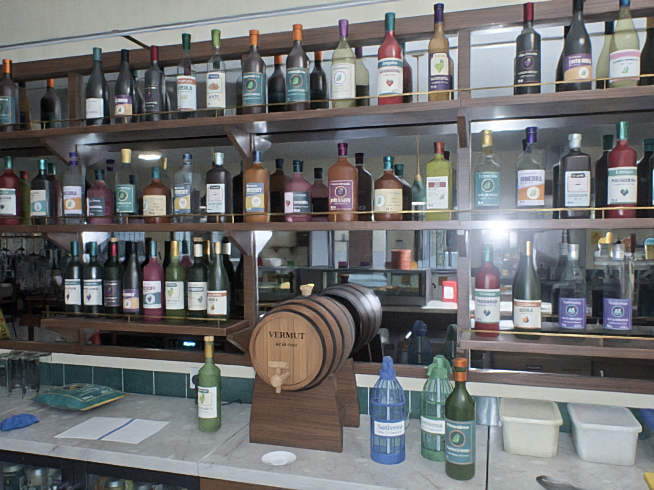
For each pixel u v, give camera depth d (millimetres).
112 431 1835
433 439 1584
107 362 2321
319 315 1647
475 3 1854
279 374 1558
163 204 2054
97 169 2143
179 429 1852
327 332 1626
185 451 1664
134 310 2084
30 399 2080
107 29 2271
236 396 2151
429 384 1603
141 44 2070
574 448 1674
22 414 1914
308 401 1670
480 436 1776
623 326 1614
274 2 2058
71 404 1991
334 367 1683
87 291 2145
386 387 1571
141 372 2271
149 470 1665
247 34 2093
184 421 1931
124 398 2205
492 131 1726
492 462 1574
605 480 1457
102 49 2280
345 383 1864
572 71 1624
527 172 1666
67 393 2051
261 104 1929
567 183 1630
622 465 1547
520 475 1489
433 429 1582
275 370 1561
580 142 1648
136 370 2278
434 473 1504
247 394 2137
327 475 1495
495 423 1874
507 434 1631
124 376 2296
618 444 1543
